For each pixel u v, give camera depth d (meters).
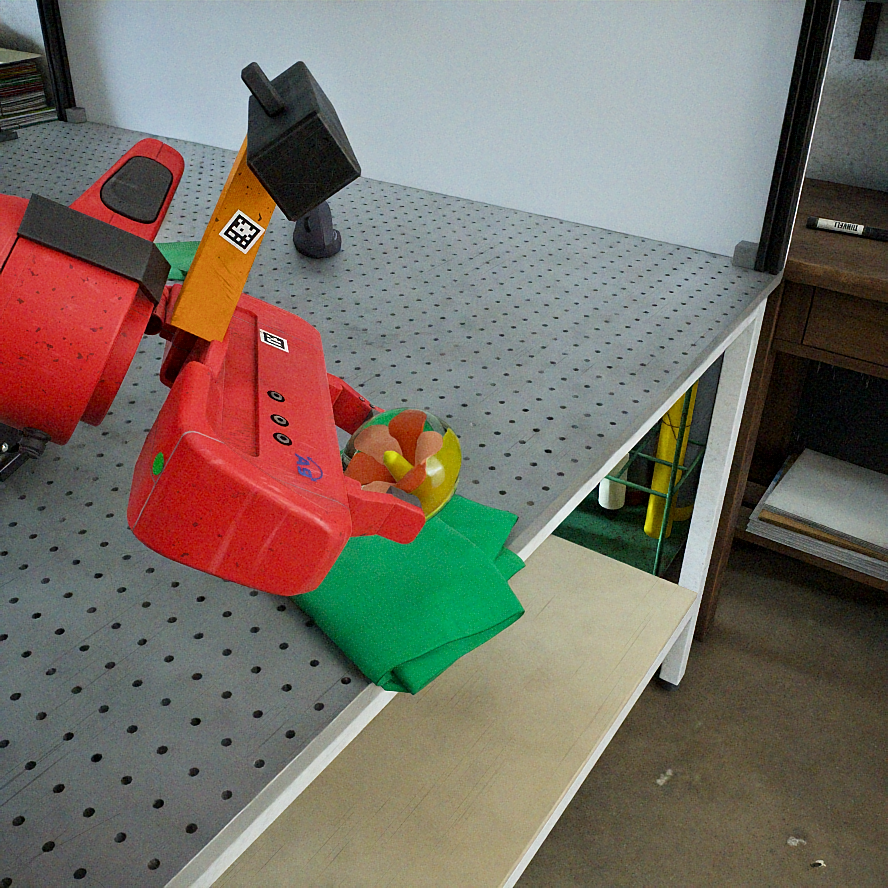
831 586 1.756
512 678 1.238
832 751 1.415
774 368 1.651
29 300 0.324
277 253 1.163
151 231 0.361
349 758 1.119
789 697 1.511
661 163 1.176
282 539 0.321
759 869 1.240
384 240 1.210
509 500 0.704
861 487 1.566
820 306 1.248
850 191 1.483
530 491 0.715
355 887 0.972
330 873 0.986
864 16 1.399
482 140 1.313
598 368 0.899
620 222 1.246
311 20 1.390
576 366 0.902
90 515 0.679
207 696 0.530
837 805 1.329
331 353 0.918
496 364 0.902
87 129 1.747
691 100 1.118
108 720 0.513
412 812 1.055
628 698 1.214
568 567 1.441
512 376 0.881
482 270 1.121
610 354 0.926
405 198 1.373
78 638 0.568
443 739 1.147
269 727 0.511
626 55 1.139
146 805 0.465
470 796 1.075
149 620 0.584
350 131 1.442
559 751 1.133
